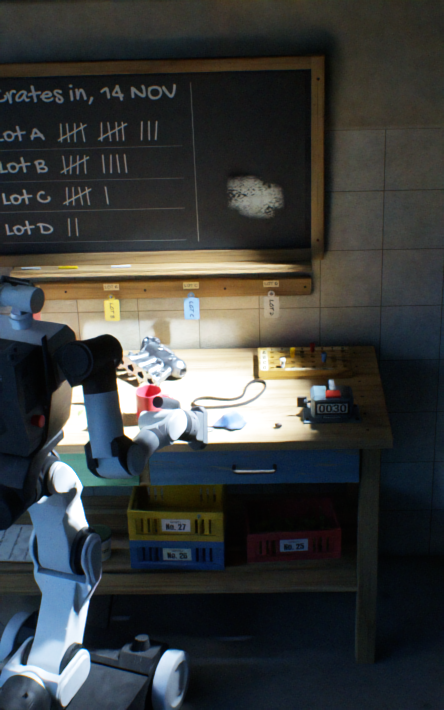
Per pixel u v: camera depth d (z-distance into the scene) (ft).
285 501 13.728
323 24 12.385
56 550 11.797
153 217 13.207
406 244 13.362
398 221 13.252
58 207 13.181
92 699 12.214
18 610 14.395
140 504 13.656
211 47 12.508
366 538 12.669
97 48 12.533
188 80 12.567
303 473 12.299
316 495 14.499
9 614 14.334
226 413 12.319
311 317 13.756
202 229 13.254
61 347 10.492
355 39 12.441
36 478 10.860
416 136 12.848
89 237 13.320
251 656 13.556
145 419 11.277
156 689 12.445
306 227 13.220
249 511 13.762
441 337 13.827
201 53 12.535
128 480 12.377
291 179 12.994
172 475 12.341
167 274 13.233
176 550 13.173
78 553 11.805
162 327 13.847
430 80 12.599
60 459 11.345
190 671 12.998
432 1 12.263
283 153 12.875
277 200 13.096
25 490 10.706
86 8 12.362
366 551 12.737
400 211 13.203
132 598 14.533
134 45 12.512
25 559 13.521
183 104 12.675
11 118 12.775
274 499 13.735
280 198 13.086
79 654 11.990
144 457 10.580
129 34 12.465
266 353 13.531
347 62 12.541
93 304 13.745
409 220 13.245
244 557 13.459
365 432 12.168
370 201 13.163
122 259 13.396
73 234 13.309
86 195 13.117
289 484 14.691
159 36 12.468
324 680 13.175
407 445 14.429
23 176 13.041
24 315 10.572
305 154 12.876
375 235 13.326
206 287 13.542
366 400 12.743
